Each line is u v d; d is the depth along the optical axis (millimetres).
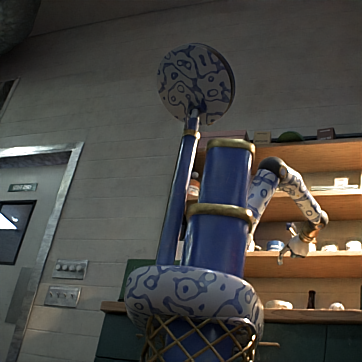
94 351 2452
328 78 2934
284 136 2459
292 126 2825
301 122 2820
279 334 1662
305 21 3272
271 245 2279
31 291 2772
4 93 3960
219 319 1137
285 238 2462
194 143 1656
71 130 3421
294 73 3043
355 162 2462
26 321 2671
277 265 2228
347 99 2803
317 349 1590
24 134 3575
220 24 3533
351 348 1554
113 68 3650
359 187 2478
